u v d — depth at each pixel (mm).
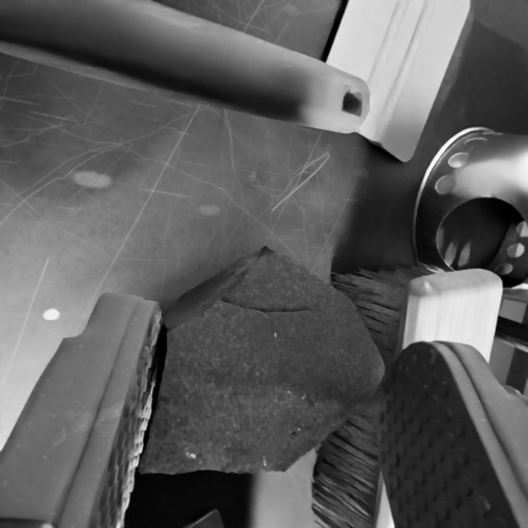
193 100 140
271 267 111
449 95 271
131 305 81
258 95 140
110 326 75
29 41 111
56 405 61
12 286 168
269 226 223
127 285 191
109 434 60
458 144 276
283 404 97
